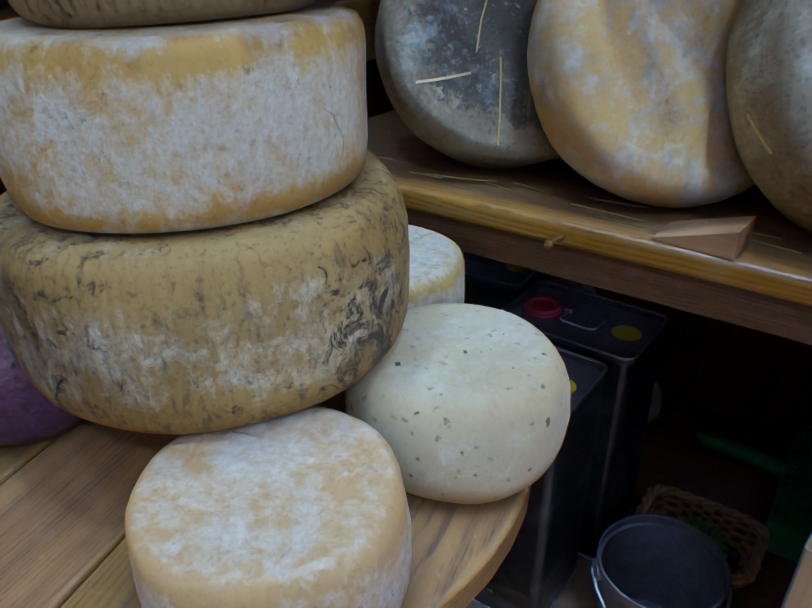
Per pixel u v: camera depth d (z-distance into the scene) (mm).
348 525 302
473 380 398
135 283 306
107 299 308
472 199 595
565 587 848
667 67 505
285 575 278
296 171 330
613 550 786
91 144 295
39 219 328
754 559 819
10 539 392
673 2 500
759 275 474
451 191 613
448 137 603
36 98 292
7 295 333
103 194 305
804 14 413
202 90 291
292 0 336
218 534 298
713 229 492
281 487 324
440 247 563
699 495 984
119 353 319
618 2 496
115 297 307
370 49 831
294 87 313
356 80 355
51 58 284
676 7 501
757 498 976
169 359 320
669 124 510
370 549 296
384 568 305
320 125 331
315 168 337
